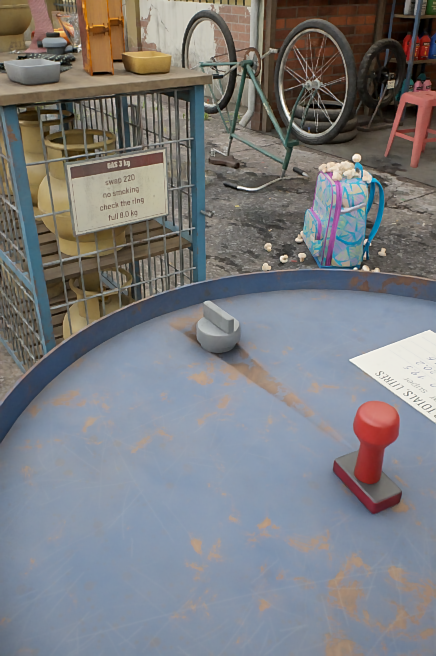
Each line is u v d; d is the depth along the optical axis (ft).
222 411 1.567
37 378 1.636
